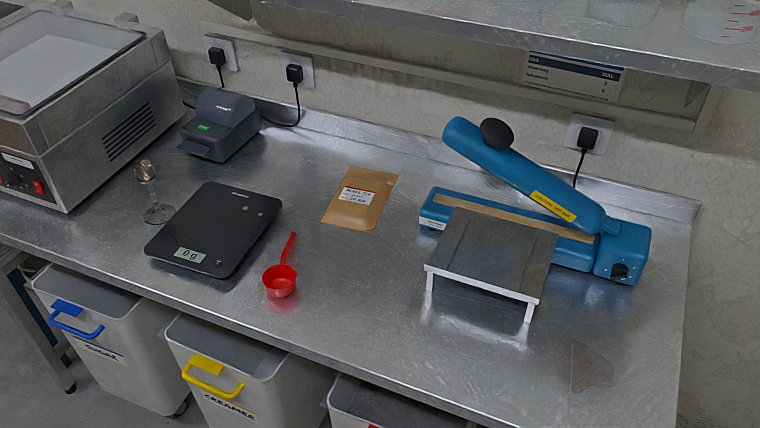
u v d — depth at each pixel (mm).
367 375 1032
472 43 1228
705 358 1518
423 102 1369
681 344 1055
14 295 1646
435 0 995
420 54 1293
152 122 1467
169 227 1250
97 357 1675
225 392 1360
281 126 1555
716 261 1324
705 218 1267
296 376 1464
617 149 1248
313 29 1363
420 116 1397
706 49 863
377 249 1231
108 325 1486
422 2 990
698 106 1125
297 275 1183
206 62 1564
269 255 1223
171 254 1194
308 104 1514
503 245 1149
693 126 1139
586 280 1164
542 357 1039
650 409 966
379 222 1289
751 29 851
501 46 1207
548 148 1313
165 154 1474
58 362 1865
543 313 1108
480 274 1097
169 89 1492
